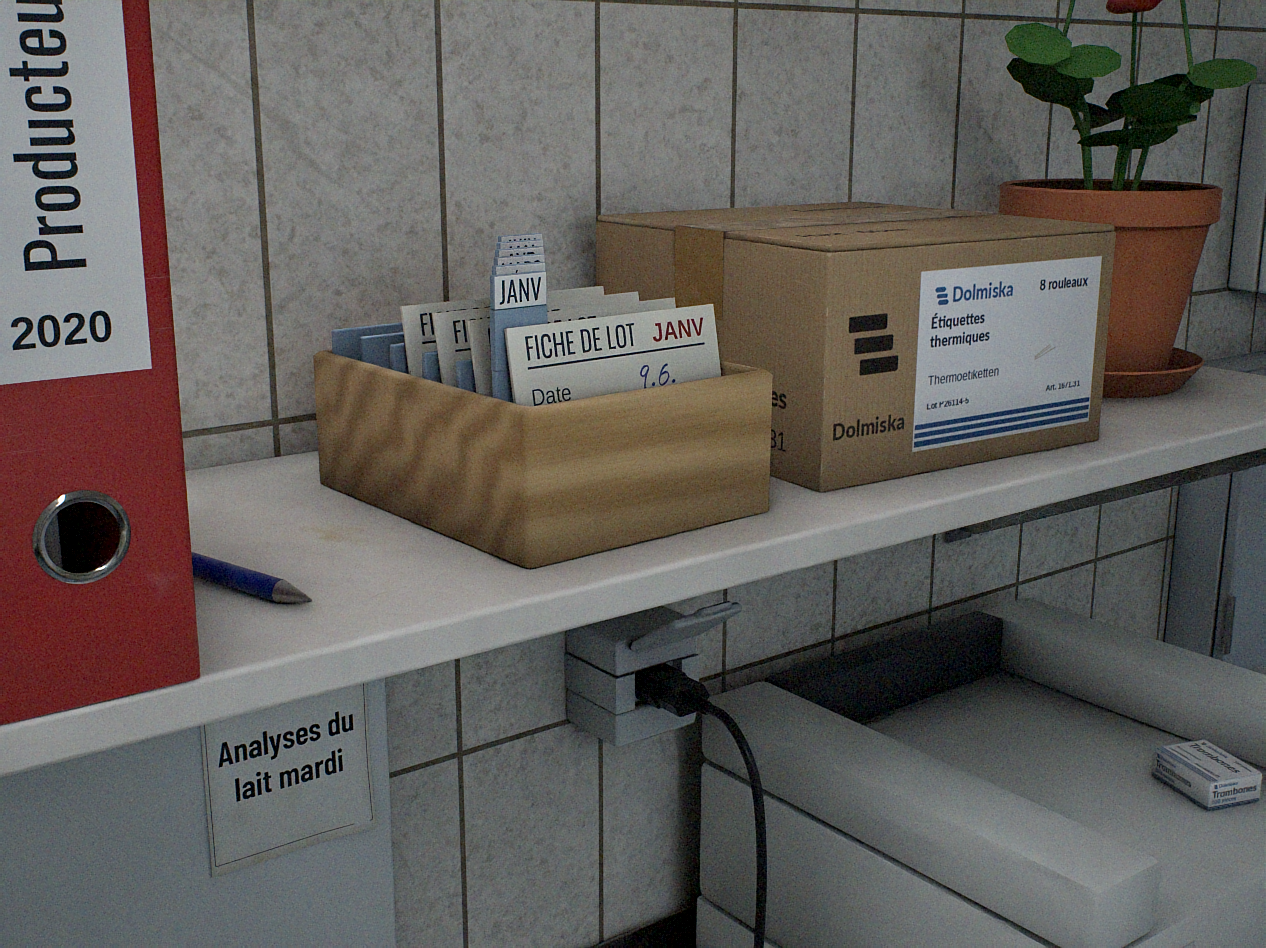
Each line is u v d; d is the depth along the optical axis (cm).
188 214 83.3
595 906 113.5
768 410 76.2
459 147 93.0
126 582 53.2
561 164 97.9
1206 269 146.9
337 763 95.1
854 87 112.7
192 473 85.2
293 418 89.8
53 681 52.4
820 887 102.3
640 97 100.7
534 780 107.2
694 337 76.0
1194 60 138.6
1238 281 148.4
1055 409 90.8
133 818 87.4
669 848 117.1
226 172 84.1
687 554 70.7
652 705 103.1
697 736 116.5
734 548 71.8
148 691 54.7
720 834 110.5
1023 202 106.2
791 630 120.7
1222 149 144.4
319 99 86.7
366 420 77.6
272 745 92.0
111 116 49.6
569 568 68.6
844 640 124.9
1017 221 92.4
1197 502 150.2
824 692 114.1
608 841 112.9
